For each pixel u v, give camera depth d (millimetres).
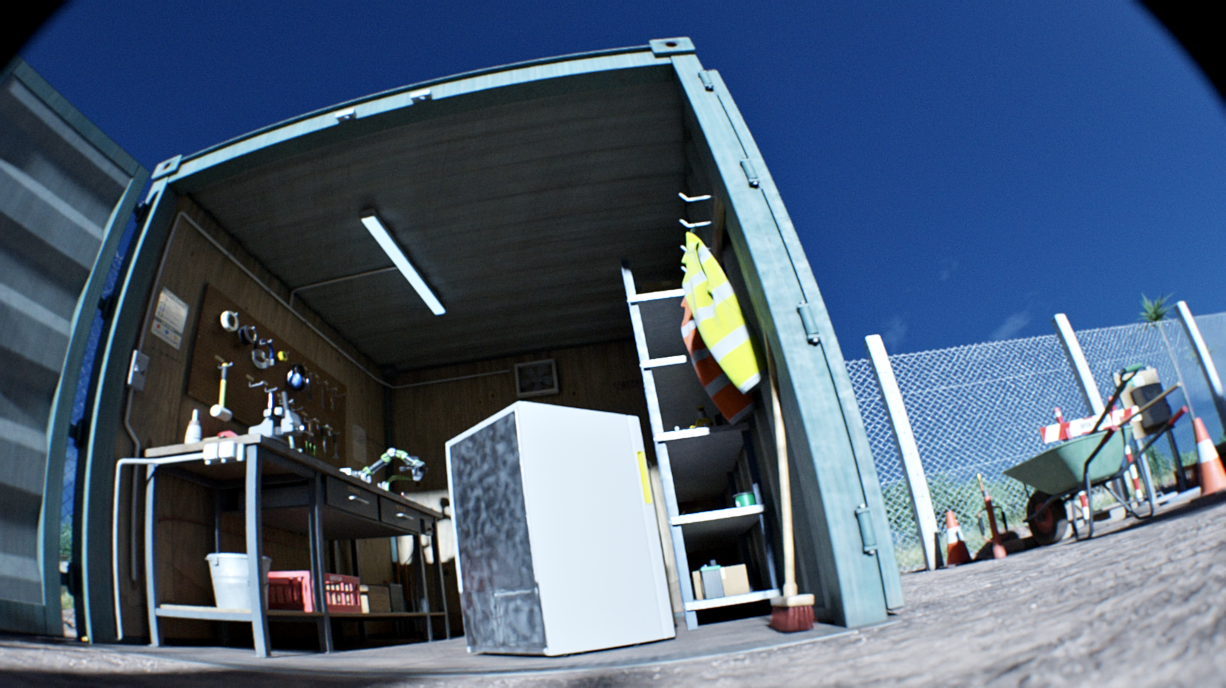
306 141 2257
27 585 1261
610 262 3817
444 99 2185
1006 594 1154
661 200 3211
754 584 3186
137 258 2075
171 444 2258
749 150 1959
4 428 1341
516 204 3140
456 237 3358
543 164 2850
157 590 1853
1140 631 403
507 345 4810
